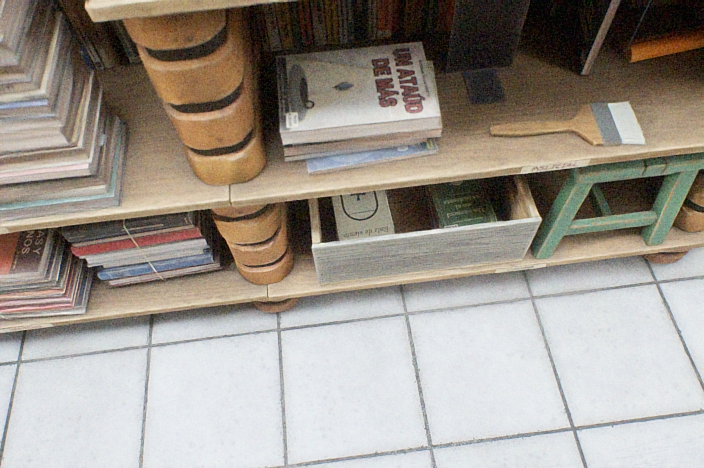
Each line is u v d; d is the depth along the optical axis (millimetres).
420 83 798
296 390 1143
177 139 878
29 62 616
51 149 704
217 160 777
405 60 824
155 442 1101
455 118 878
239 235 945
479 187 1128
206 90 665
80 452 1097
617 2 796
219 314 1238
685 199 1094
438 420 1102
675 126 852
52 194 782
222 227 937
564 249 1130
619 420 1088
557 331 1187
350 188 821
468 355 1167
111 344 1211
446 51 955
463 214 1096
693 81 899
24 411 1143
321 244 981
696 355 1148
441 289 1248
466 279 1258
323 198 1208
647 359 1148
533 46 955
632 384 1123
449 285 1252
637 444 1064
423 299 1237
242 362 1178
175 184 832
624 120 851
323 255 1005
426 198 1194
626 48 927
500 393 1124
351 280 1105
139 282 1106
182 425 1116
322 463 1069
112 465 1082
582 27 911
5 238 999
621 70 918
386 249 1013
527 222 990
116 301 1109
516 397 1119
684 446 1059
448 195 1121
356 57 831
